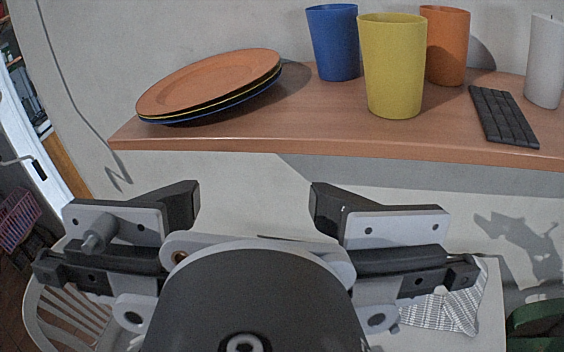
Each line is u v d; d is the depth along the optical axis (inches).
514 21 11.57
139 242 3.66
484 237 23.18
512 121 9.24
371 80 10.53
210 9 17.44
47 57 24.37
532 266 23.43
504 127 9.02
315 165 23.93
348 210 4.03
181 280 2.39
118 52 21.72
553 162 7.71
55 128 33.03
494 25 12.38
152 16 18.68
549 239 20.40
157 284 3.39
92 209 3.46
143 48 20.87
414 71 9.51
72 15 19.86
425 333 18.97
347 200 5.52
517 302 28.34
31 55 24.86
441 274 3.83
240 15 17.29
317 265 2.70
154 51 20.84
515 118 9.54
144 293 3.09
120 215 3.51
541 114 9.76
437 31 11.18
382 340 19.51
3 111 42.27
